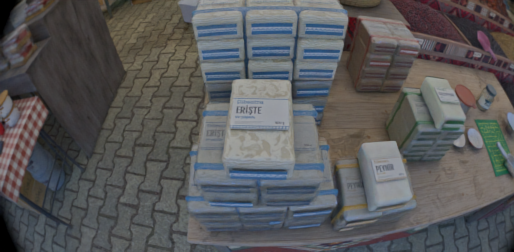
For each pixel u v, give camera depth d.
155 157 1.606
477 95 0.953
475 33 1.050
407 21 1.034
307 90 0.626
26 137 0.868
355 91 0.935
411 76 1.002
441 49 1.037
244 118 0.376
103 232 1.260
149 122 1.782
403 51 0.758
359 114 0.868
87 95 1.541
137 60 2.239
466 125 0.837
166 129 1.743
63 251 1.118
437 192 0.674
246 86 0.420
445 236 1.213
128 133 1.722
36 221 1.202
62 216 1.279
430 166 0.734
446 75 1.026
